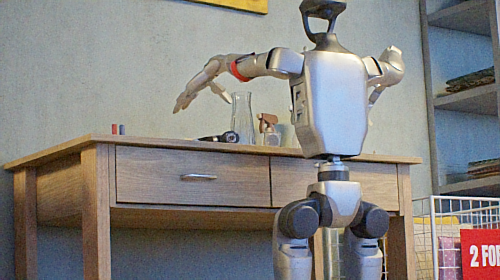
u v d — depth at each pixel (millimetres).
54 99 3359
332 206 2833
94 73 3460
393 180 3390
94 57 3470
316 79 2861
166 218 3156
